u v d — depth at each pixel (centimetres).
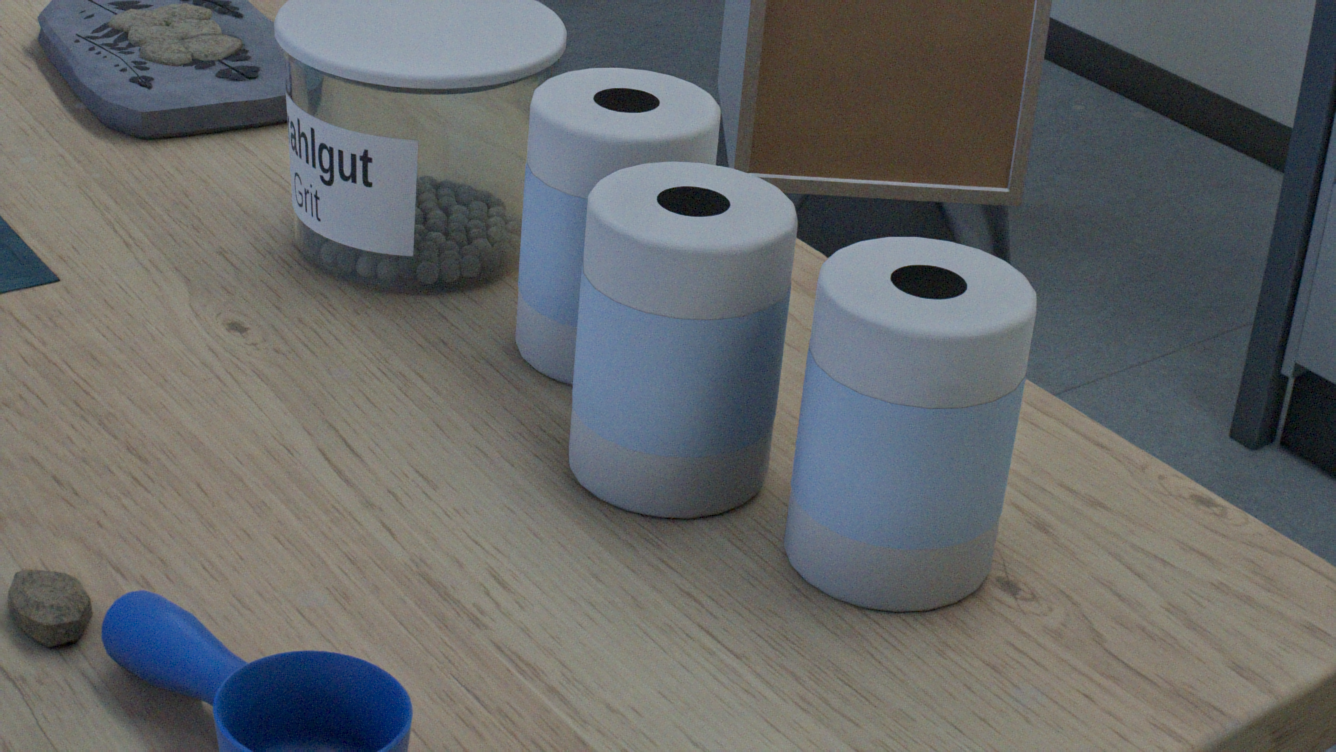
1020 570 69.8
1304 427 234.4
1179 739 61.4
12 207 89.4
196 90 98.5
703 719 61.5
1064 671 64.6
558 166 77.2
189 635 58.9
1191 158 315.7
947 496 65.7
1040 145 316.4
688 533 70.9
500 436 75.8
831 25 256.5
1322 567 70.5
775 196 72.2
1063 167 309.3
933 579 66.8
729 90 274.9
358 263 85.4
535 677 62.8
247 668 56.6
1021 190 262.7
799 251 91.6
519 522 70.7
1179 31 326.7
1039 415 79.7
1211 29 321.4
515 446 75.2
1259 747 63.5
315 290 85.0
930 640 65.9
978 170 262.8
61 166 93.6
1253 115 316.0
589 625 65.6
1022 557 70.6
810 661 64.5
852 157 262.0
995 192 262.7
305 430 75.0
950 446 65.1
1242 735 62.5
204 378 77.8
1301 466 233.2
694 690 62.8
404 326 82.8
